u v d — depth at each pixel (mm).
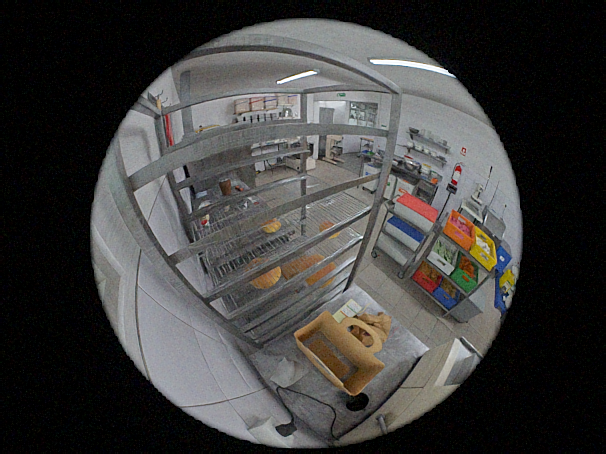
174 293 285
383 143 3044
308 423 279
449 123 1567
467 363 198
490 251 822
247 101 2686
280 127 207
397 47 445
